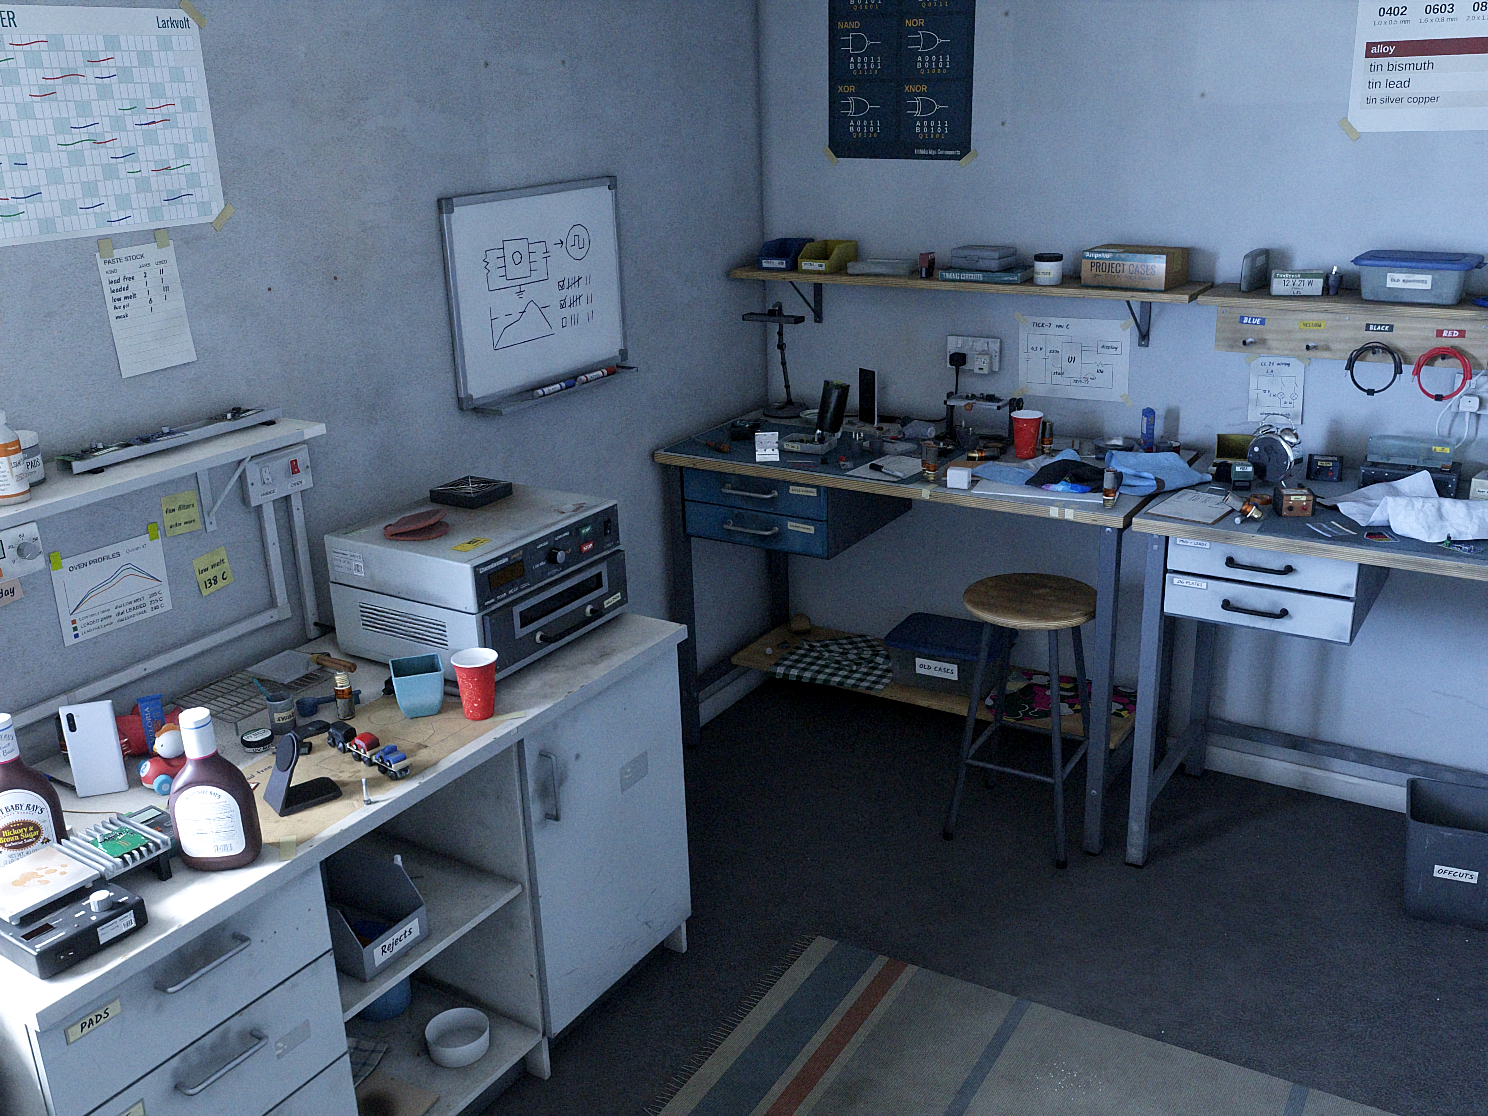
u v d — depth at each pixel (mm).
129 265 2347
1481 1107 2548
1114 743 3494
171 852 2014
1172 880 3277
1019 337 3704
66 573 2334
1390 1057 2681
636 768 2768
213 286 2492
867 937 3103
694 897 3275
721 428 3893
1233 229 3336
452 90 2909
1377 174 3137
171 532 2493
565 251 3275
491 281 3078
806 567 4298
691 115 3636
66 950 1759
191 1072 1938
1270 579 2949
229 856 1971
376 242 2798
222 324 2520
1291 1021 2790
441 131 2901
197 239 2450
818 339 4032
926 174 3705
